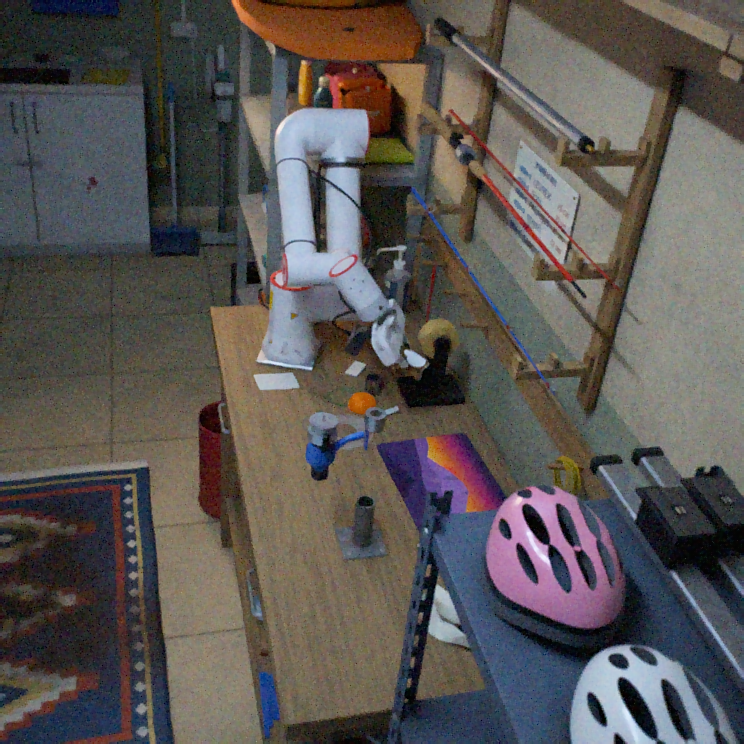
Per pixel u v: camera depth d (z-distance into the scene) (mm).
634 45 1500
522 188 1801
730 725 899
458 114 2320
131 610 2759
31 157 4288
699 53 1331
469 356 2336
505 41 2009
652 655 933
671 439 1456
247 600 2555
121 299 4337
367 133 2285
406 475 2042
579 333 1742
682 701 883
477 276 2251
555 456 1874
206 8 4568
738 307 1275
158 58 4575
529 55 1893
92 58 4522
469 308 2252
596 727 890
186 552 2989
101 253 4706
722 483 1223
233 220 5208
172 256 4761
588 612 1026
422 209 2201
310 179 2495
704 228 1342
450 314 2462
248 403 2222
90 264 4604
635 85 1504
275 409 2211
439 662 1616
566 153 1395
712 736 861
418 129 2086
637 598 1146
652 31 1447
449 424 2225
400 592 1748
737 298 1276
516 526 1096
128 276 4535
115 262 4647
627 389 1580
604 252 1633
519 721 977
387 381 2360
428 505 1218
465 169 2293
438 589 1692
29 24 4417
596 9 1615
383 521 1911
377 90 2765
